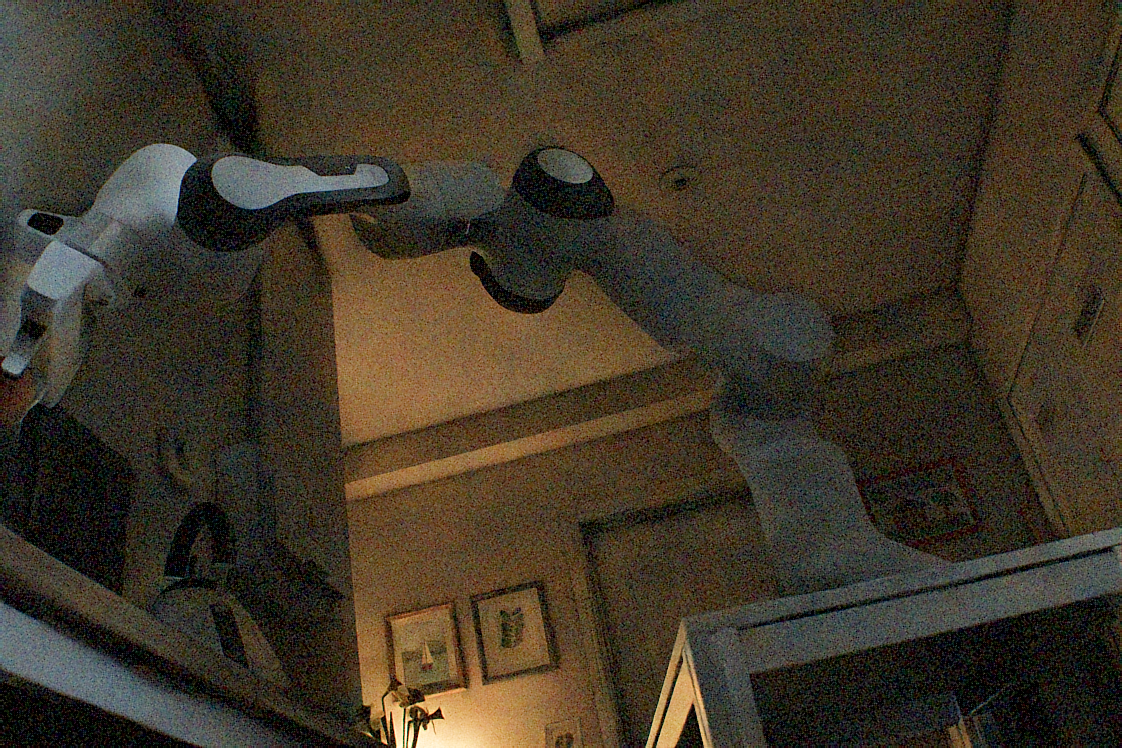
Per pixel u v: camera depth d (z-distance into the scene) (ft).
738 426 3.725
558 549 11.500
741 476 11.443
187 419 5.750
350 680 7.224
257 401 6.759
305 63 7.432
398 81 7.750
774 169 9.385
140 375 5.310
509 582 11.415
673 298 3.772
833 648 2.450
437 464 11.999
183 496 5.450
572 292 10.452
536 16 7.459
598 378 11.946
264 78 7.472
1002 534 10.504
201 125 7.105
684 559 11.423
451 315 10.414
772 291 11.069
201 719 2.484
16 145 4.577
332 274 9.535
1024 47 8.109
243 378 6.760
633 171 9.088
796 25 7.948
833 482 3.350
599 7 7.492
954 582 2.534
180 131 6.685
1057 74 7.667
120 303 3.142
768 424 3.690
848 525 3.259
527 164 3.732
